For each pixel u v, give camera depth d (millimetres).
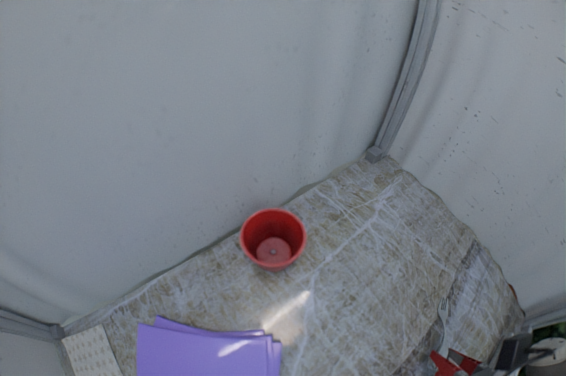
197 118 209
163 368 205
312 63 250
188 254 381
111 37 92
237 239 413
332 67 274
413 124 461
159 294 330
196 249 388
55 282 178
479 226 385
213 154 259
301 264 381
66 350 176
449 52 270
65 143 117
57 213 145
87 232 194
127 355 237
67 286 202
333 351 278
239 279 361
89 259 217
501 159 267
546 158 141
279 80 233
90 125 130
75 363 163
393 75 381
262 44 185
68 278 191
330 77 288
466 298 301
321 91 304
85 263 213
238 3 139
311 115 334
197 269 369
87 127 128
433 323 284
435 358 205
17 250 91
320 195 486
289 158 368
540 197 176
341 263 381
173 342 237
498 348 173
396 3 218
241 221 424
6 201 67
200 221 333
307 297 341
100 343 231
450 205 449
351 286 351
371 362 257
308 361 268
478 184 348
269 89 234
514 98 179
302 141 366
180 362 217
